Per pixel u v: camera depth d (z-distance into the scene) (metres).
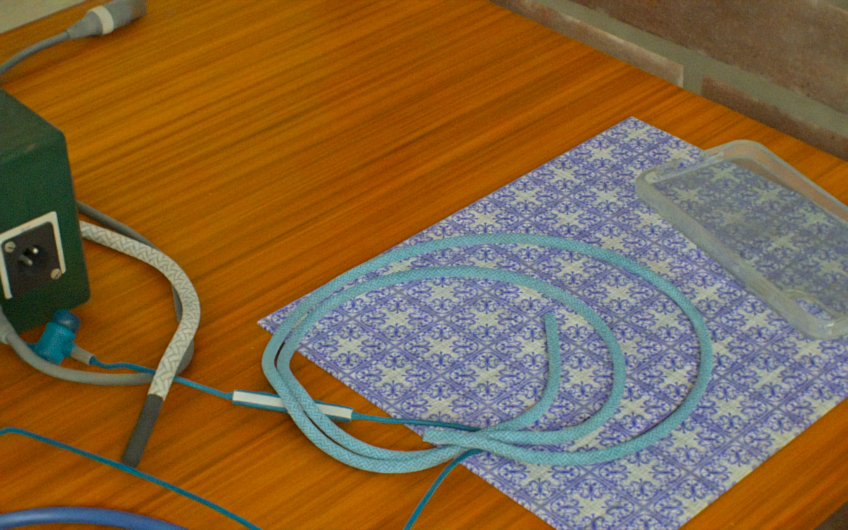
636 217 0.823
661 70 0.973
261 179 0.858
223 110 0.915
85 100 0.926
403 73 0.947
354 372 0.727
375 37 0.983
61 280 0.747
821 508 0.674
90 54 0.970
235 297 0.775
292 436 0.696
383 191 0.847
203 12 1.012
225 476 0.676
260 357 0.739
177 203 0.840
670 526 0.648
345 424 0.701
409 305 0.767
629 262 0.783
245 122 0.905
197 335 0.752
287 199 0.842
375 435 0.695
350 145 0.884
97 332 0.755
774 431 0.692
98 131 0.899
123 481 0.674
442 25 0.994
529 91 0.928
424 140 0.887
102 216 0.823
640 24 0.970
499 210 0.830
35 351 0.719
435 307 0.765
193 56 0.966
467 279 0.783
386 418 0.695
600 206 0.831
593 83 0.935
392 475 0.675
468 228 0.817
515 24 0.994
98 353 0.742
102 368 0.734
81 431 0.699
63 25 1.000
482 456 0.682
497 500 0.663
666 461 0.678
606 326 0.744
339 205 0.837
